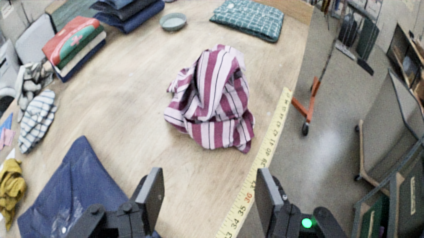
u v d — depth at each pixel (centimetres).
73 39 54.2
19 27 137.4
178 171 35.7
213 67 28.7
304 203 104.8
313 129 138.2
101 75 55.8
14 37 135.0
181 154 37.8
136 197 9.6
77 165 34.4
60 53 50.3
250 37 61.6
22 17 136.3
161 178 11.8
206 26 67.4
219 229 28.6
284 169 122.0
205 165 36.0
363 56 197.5
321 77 122.3
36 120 41.3
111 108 46.7
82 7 173.9
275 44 58.8
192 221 29.9
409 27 122.3
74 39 54.0
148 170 36.1
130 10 64.7
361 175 94.2
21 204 29.5
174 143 39.4
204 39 61.9
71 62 55.3
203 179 34.4
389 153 64.7
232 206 30.7
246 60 53.9
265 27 60.2
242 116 37.1
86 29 57.2
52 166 36.9
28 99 50.2
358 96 155.1
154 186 10.2
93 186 30.6
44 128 42.3
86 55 61.1
